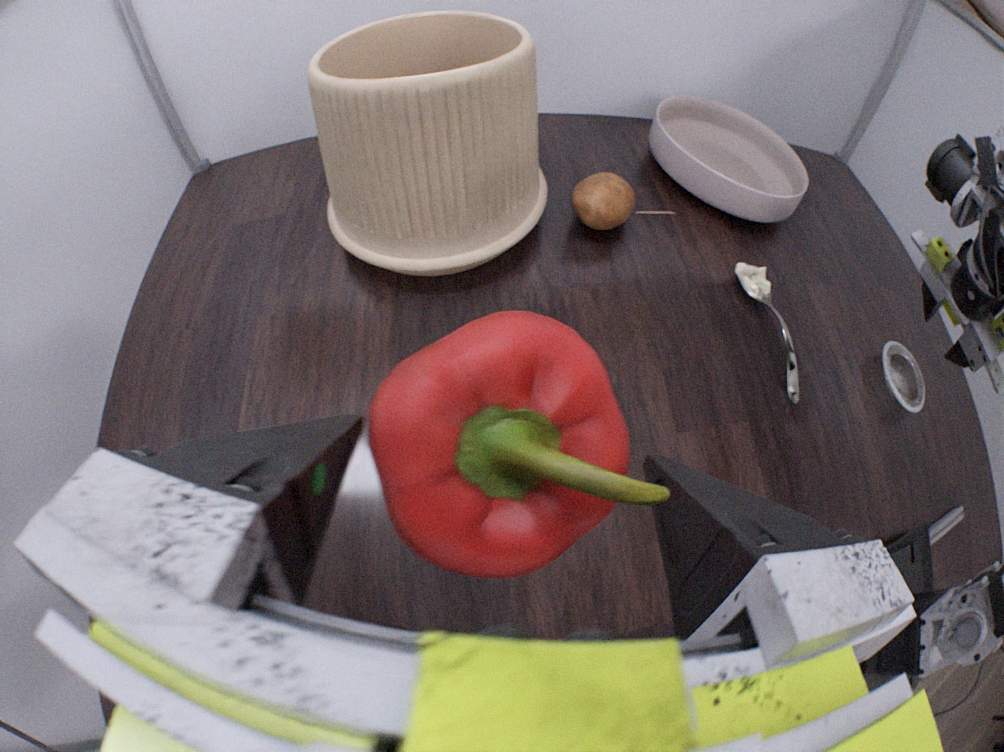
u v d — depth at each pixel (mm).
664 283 490
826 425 406
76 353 355
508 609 332
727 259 513
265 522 62
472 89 292
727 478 383
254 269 500
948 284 240
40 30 135
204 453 74
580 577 345
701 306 476
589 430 120
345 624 59
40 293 282
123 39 311
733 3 426
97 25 239
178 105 492
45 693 138
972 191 153
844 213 593
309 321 462
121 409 405
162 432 395
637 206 551
